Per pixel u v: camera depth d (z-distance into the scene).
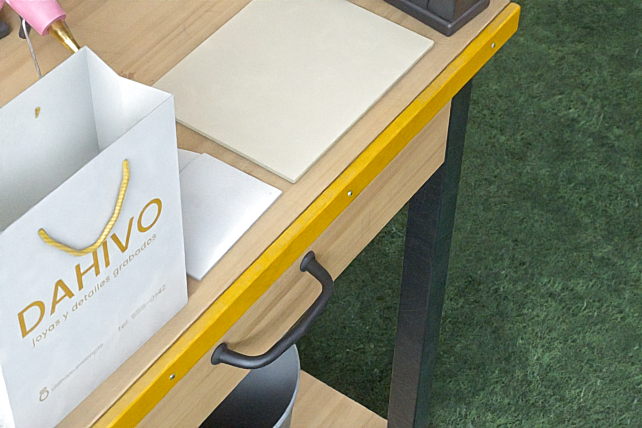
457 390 2.188
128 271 1.042
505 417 2.154
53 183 1.063
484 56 1.376
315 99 1.295
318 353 2.234
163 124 0.990
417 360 1.765
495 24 1.379
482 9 1.384
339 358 2.230
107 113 1.041
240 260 1.175
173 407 1.218
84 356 1.049
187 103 1.288
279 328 1.335
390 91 1.313
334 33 1.355
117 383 1.091
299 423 1.959
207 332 1.134
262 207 1.210
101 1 1.388
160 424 1.212
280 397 1.788
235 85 1.305
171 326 1.128
